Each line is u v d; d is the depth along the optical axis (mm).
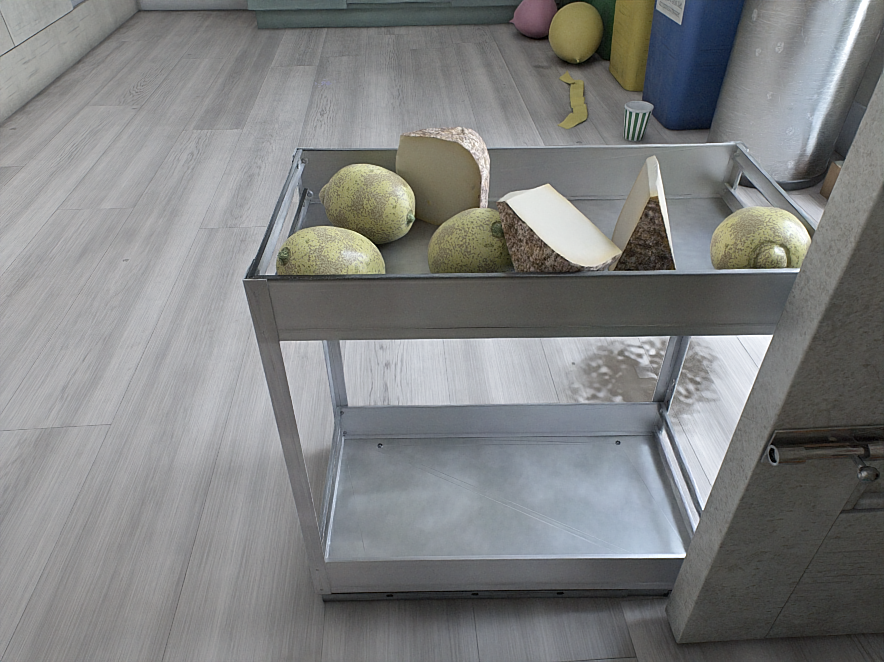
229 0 3100
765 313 520
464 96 2192
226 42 2700
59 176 1713
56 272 1358
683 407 1042
